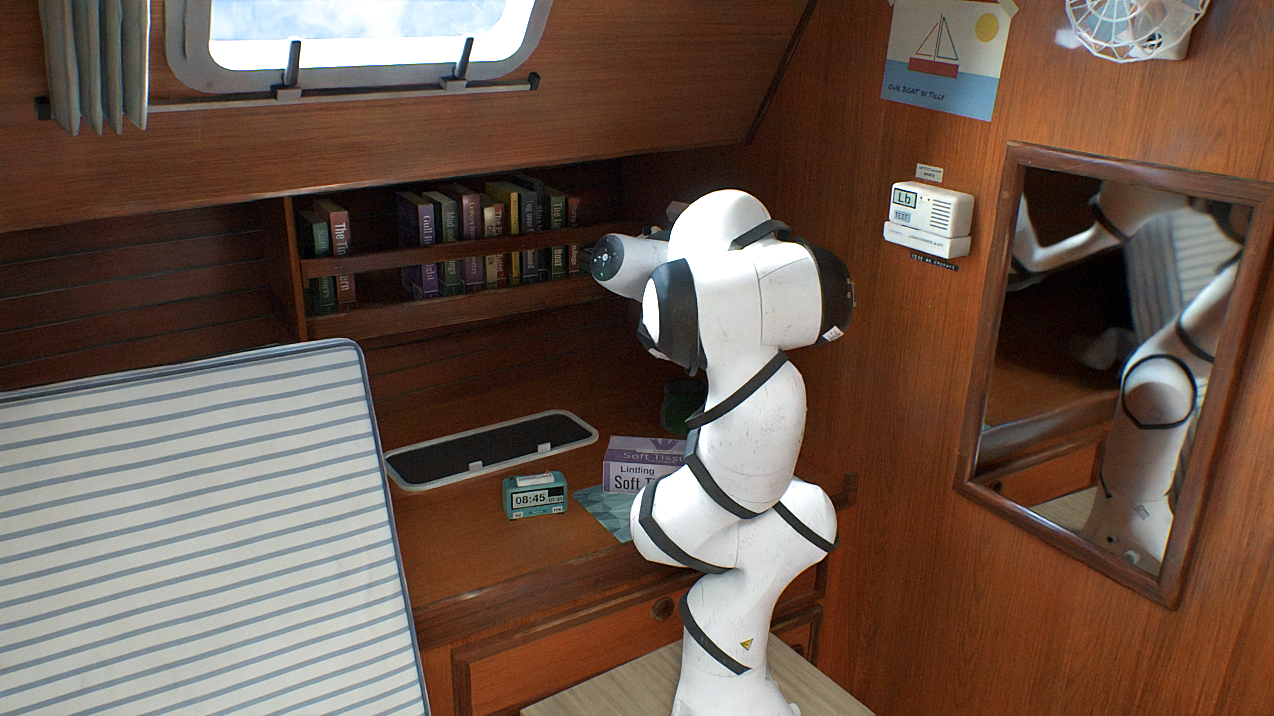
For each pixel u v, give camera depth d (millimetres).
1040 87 1222
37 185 1036
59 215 1080
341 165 1262
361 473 1119
